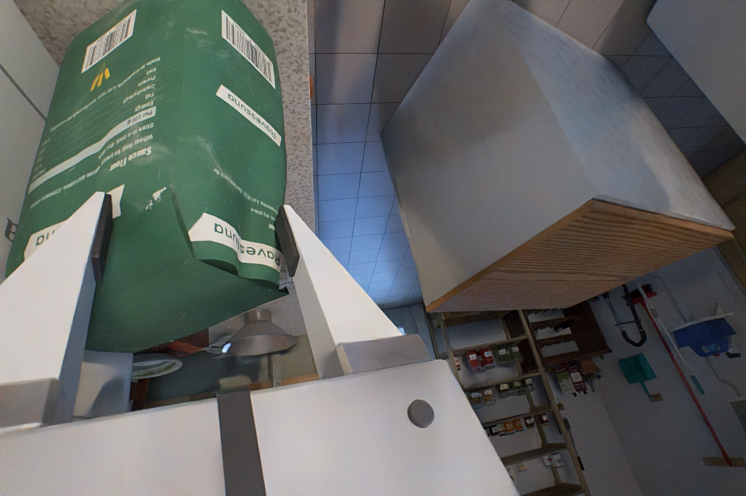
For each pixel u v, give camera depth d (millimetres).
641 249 1058
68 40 215
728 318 2443
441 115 1192
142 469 58
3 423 66
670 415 2927
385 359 106
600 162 829
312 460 68
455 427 83
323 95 1313
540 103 872
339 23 1095
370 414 78
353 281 132
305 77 267
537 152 872
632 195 827
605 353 3414
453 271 1101
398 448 75
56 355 80
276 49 244
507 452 3273
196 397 1245
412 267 2911
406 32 1162
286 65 256
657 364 2987
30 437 56
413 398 85
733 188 2331
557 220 818
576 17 1233
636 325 3140
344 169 1698
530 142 891
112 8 205
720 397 2547
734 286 2373
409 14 1113
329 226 2117
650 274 2941
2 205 159
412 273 3025
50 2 196
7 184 163
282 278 532
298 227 148
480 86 1047
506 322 3828
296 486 63
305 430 71
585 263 1069
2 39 169
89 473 55
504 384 3229
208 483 59
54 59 222
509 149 945
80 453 57
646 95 1651
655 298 2939
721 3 991
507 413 3429
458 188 1103
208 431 65
